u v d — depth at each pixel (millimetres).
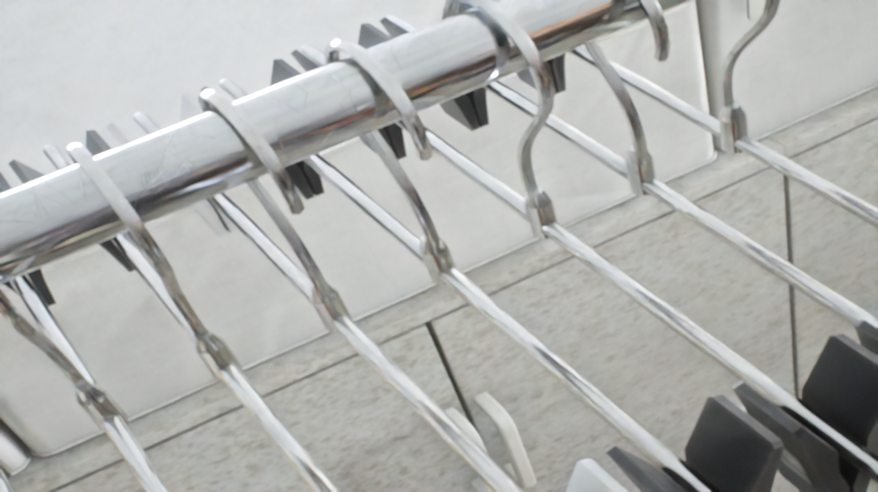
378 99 335
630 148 412
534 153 857
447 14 367
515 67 350
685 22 835
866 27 933
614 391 1055
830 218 1036
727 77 411
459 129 808
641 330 1014
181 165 322
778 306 1088
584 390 352
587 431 1077
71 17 882
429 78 339
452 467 1018
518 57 347
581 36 353
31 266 319
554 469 1093
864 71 963
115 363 807
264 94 334
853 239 1073
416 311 874
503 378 971
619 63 831
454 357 926
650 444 332
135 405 834
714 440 317
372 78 335
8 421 796
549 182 883
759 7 845
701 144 925
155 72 820
